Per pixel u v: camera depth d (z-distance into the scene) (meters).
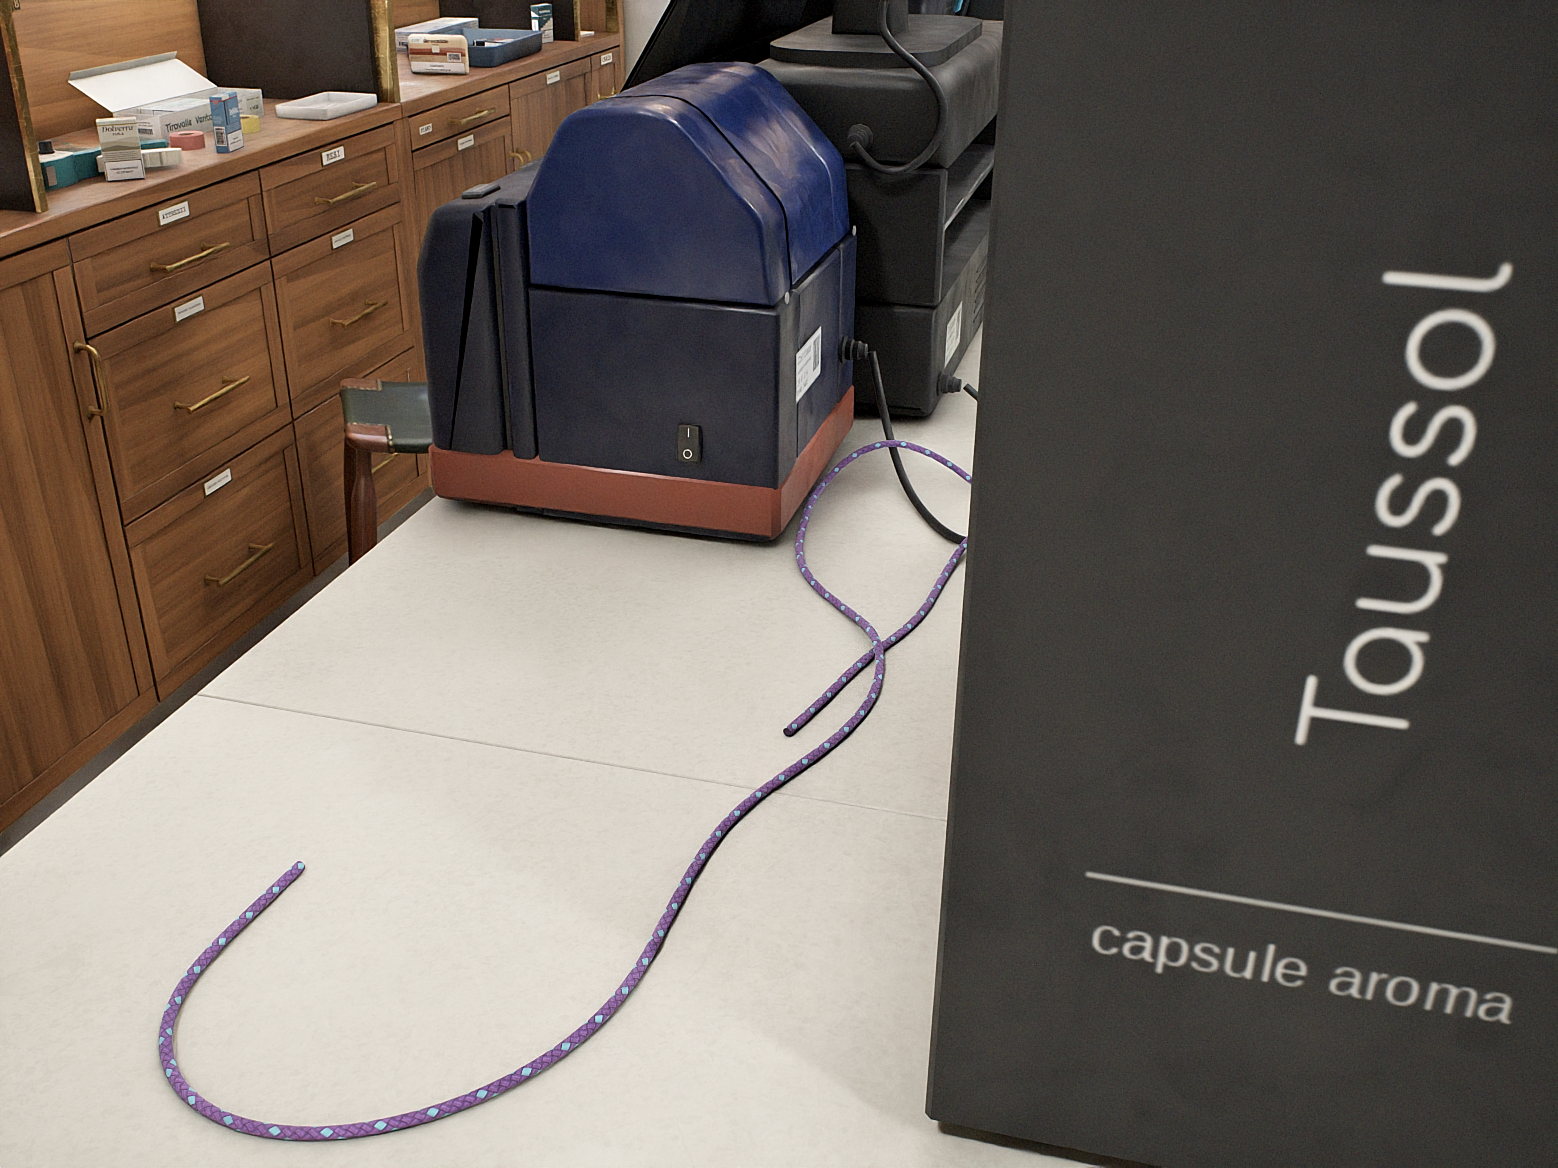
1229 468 0.313
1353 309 0.292
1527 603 0.308
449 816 0.557
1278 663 0.329
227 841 0.542
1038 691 0.348
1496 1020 0.353
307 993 0.472
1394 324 0.292
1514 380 0.290
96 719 2.239
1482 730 0.323
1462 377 0.292
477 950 0.491
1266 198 0.288
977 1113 0.410
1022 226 0.303
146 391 2.253
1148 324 0.305
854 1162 0.414
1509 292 0.283
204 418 2.400
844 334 0.847
